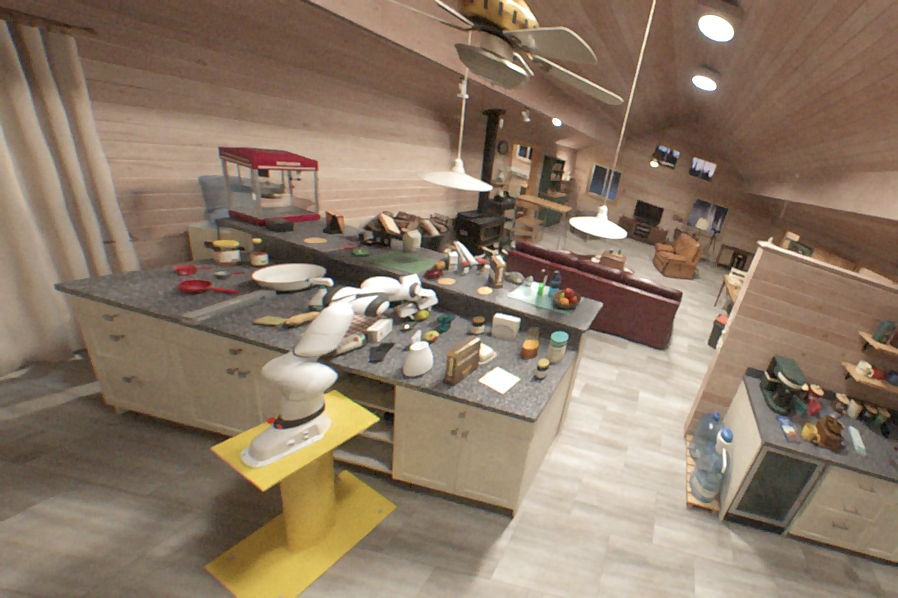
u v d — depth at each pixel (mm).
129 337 1372
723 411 2457
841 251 4880
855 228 3985
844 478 1829
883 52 1683
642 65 3664
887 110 1977
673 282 6245
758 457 1827
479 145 4491
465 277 2048
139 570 1142
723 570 1741
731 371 2339
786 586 1766
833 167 3233
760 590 1707
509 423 1443
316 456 1120
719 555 1807
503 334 1833
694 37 3237
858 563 2025
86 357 1730
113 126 1646
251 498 1412
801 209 5589
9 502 1192
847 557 2039
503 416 1431
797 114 3052
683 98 5533
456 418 1445
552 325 1948
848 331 2200
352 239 2042
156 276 1473
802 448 1774
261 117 2186
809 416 2090
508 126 4890
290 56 2157
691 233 8805
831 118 2590
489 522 1608
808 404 2225
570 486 1905
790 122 3321
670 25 2883
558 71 1200
